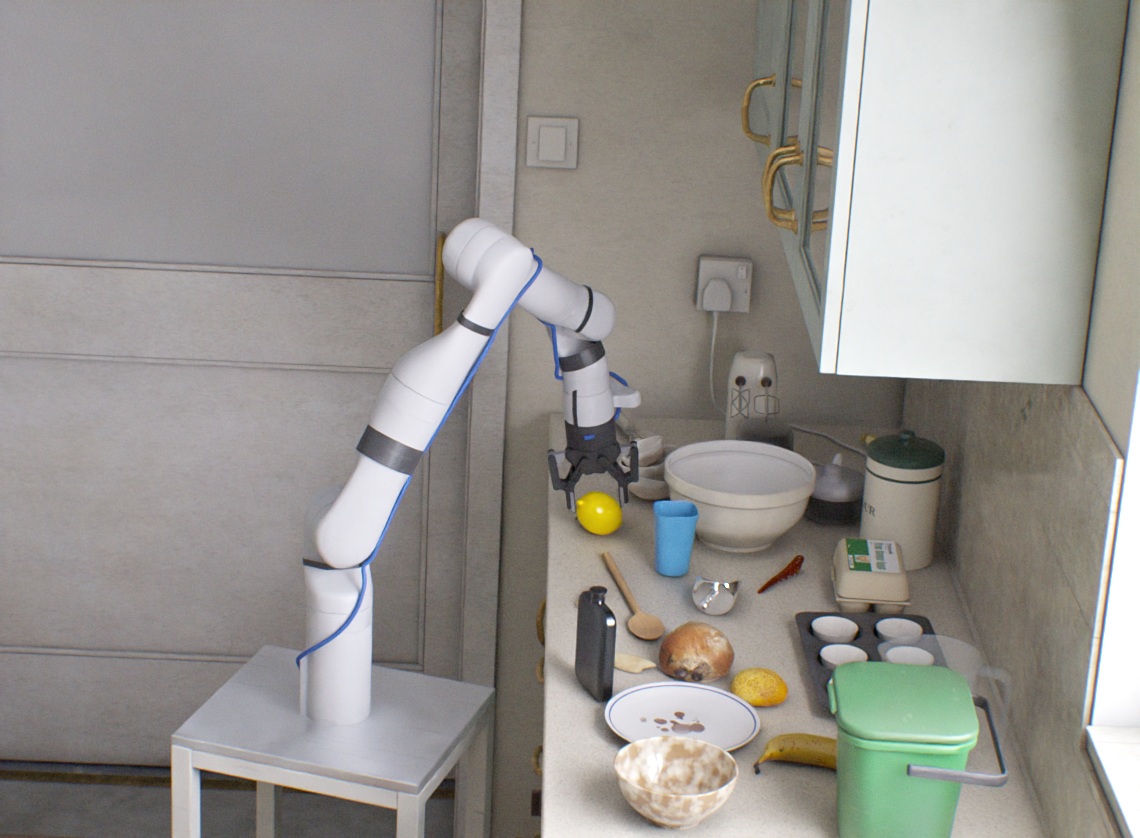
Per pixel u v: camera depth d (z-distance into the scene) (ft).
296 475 15.377
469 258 10.769
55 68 14.527
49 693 15.864
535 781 15.020
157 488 15.415
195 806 11.338
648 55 13.492
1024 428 10.543
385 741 11.228
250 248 14.892
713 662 10.828
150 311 14.979
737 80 13.534
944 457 12.050
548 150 13.622
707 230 13.826
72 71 14.533
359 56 14.486
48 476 15.395
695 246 13.858
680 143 13.658
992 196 9.348
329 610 11.154
